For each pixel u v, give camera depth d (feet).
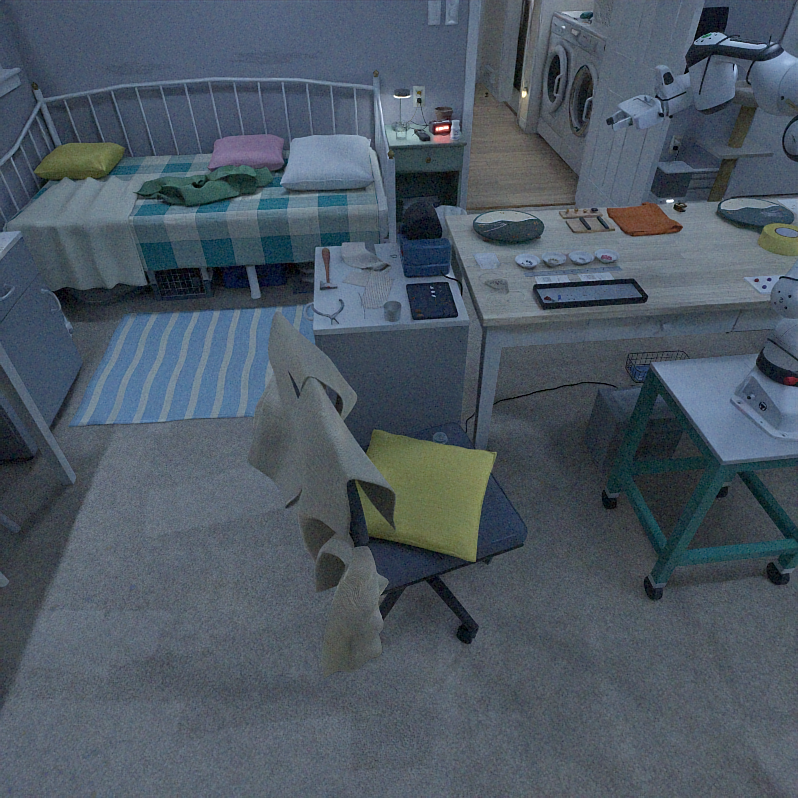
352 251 6.049
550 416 7.835
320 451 3.426
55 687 5.210
